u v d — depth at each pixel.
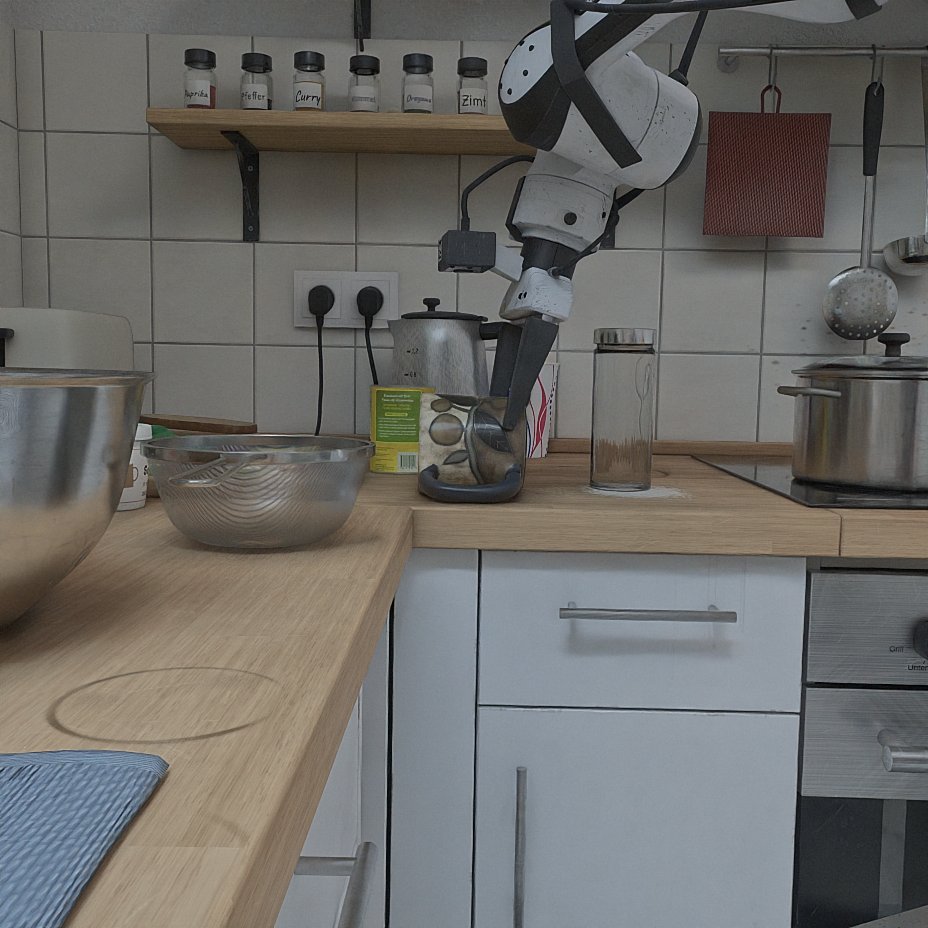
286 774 0.311
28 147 1.474
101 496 0.436
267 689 0.388
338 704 0.418
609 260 1.481
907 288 1.481
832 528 0.897
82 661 0.421
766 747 0.937
